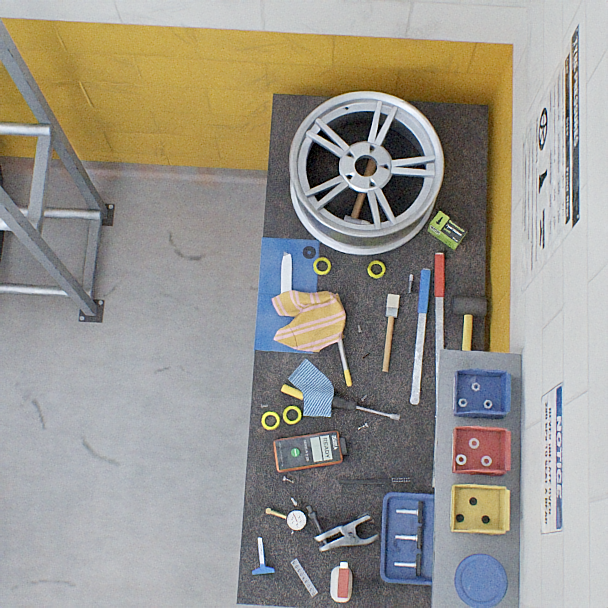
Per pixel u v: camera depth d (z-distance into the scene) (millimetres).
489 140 3369
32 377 4000
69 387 3990
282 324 3122
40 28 3094
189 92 3456
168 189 4182
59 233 4140
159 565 3829
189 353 4020
